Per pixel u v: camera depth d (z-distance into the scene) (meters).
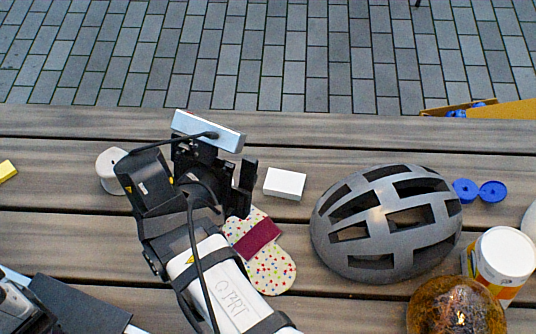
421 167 0.899
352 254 0.839
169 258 0.499
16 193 1.033
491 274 0.785
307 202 1.002
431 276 0.908
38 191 1.034
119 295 0.904
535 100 1.656
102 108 1.557
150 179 0.538
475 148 1.433
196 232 0.525
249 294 0.434
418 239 0.828
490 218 0.971
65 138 1.506
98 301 0.850
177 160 0.691
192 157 0.653
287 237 0.960
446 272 0.912
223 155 1.443
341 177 1.033
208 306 0.388
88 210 1.011
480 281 0.812
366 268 0.848
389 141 1.455
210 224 0.526
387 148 1.445
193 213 0.541
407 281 0.904
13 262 0.946
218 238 0.505
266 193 1.011
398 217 0.978
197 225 0.531
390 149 1.448
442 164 1.405
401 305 0.880
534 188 1.006
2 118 1.546
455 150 1.434
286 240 0.956
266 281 0.907
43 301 0.853
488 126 1.476
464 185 0.994
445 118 1.498
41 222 0.993
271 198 1.010
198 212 0.541
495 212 0.978
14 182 1.049
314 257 0.935
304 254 0.939
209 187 0.580
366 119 1.504
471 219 0.971
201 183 0.590
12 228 0.987
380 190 0.842
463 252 0.901
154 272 0.551
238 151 0.606
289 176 1.008
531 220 0.890
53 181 1.047
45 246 0.963
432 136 1.461
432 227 0.833
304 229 0.969
